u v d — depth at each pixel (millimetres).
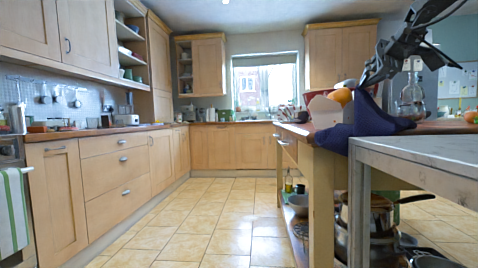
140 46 2620
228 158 3276
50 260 1111
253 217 1963
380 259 690
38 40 1334
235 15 3000
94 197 1413
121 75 2180
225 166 3285
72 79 1927
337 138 553
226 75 3753
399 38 467
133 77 2434
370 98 594
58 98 1747
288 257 1387
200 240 1621
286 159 3171
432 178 286
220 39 3381
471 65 3285
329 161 605
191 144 3319
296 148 912
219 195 2569
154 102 2721
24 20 1258
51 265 1115
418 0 426
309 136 582
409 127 568
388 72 471
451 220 1778
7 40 1164
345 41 3167
